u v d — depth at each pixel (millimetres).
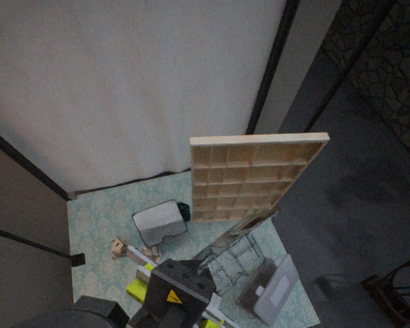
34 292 1008
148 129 562
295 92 650
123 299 584
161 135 588
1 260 870
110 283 600
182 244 651
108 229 666
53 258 1220
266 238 665
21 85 384
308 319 574
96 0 314
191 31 380
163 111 511
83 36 344
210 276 217
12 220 918
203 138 344
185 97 502
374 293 1372
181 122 564
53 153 542
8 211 851
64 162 579
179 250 643
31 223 979
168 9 344
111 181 708
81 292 589
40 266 1094
